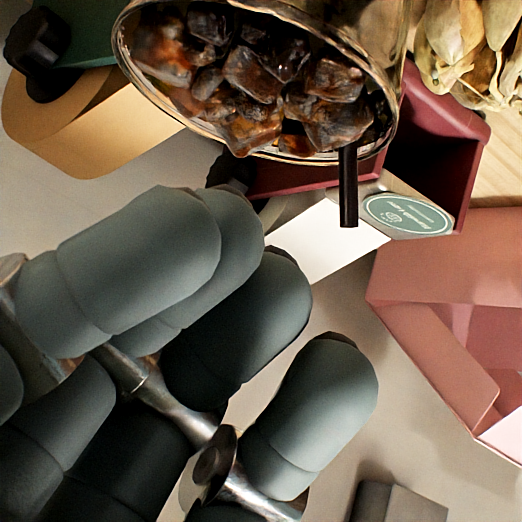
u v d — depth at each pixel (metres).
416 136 0.538
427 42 0.423
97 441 0.135
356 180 0.312
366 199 0.486
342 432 0.138
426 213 0.479
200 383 0.138
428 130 0.527
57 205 0.612
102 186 0.636
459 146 0.530
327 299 0.790
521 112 0.425
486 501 0.946
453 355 0.619
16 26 0.475
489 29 0.395
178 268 0.100
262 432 0.140
